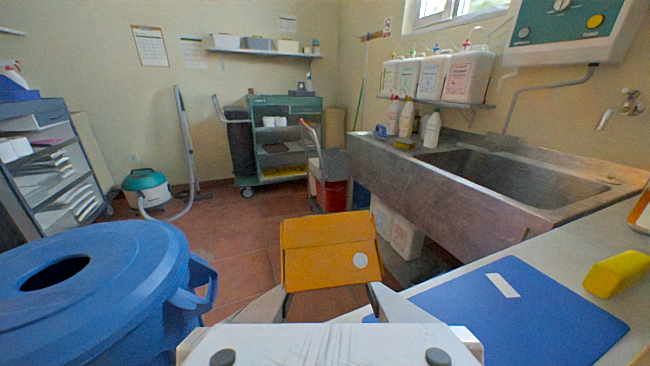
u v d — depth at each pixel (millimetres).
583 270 432
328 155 2075
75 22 1862
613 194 748
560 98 982
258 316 100
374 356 58
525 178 1056
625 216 619
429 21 1602
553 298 371
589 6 783
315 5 2503
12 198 1215
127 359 538
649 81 770
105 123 2172
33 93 1510
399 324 71
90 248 672
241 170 2351
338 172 1905
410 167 1044
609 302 368
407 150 1213
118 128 2225
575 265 444
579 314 346
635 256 386
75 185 1650
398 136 1532
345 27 2538
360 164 1477
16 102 1289
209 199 2494
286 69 2629
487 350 296
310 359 57
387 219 1529
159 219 2119
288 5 2403
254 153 2476
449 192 874
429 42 1553
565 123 979
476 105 1158
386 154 1196
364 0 2151
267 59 2514
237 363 55
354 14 2338
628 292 387
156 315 589
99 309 507
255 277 1520
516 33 985
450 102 1270
